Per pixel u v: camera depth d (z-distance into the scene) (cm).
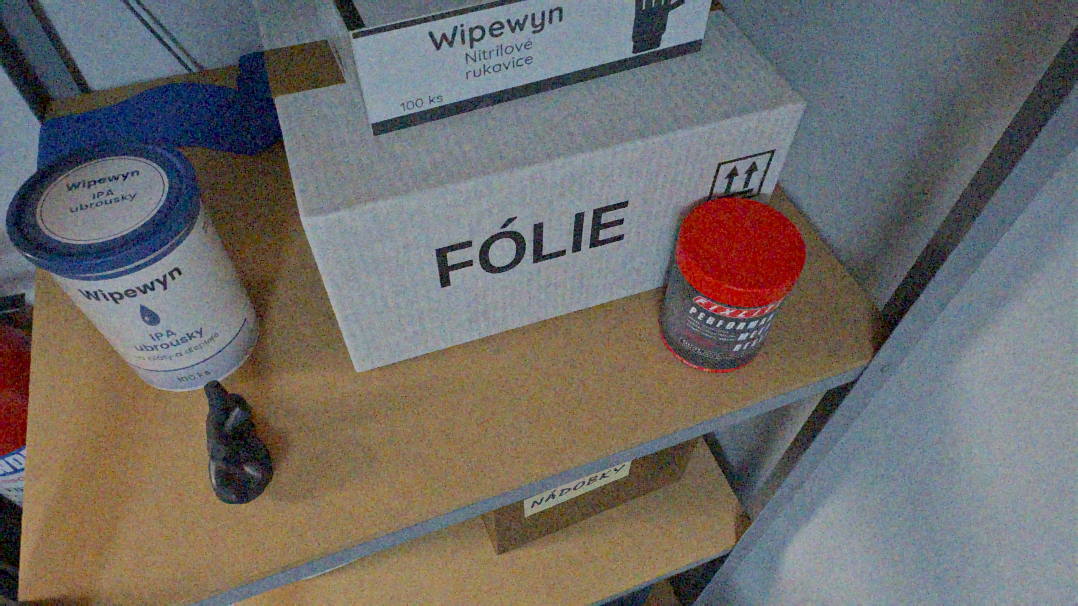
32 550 40.6
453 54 37.8
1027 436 47.9
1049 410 45.7
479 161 38.7
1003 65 42.1
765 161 45.2
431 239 40.1
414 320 45.4
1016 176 35.5
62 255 35.8
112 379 47.3
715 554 81.6
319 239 37.2
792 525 82.7
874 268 57.5
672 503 84.2
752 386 47.8
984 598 56.1
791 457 70.1
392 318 44.4
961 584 58.2
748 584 99.7
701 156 42.7
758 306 42.0
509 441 45.1
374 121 38.9
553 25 39.0
